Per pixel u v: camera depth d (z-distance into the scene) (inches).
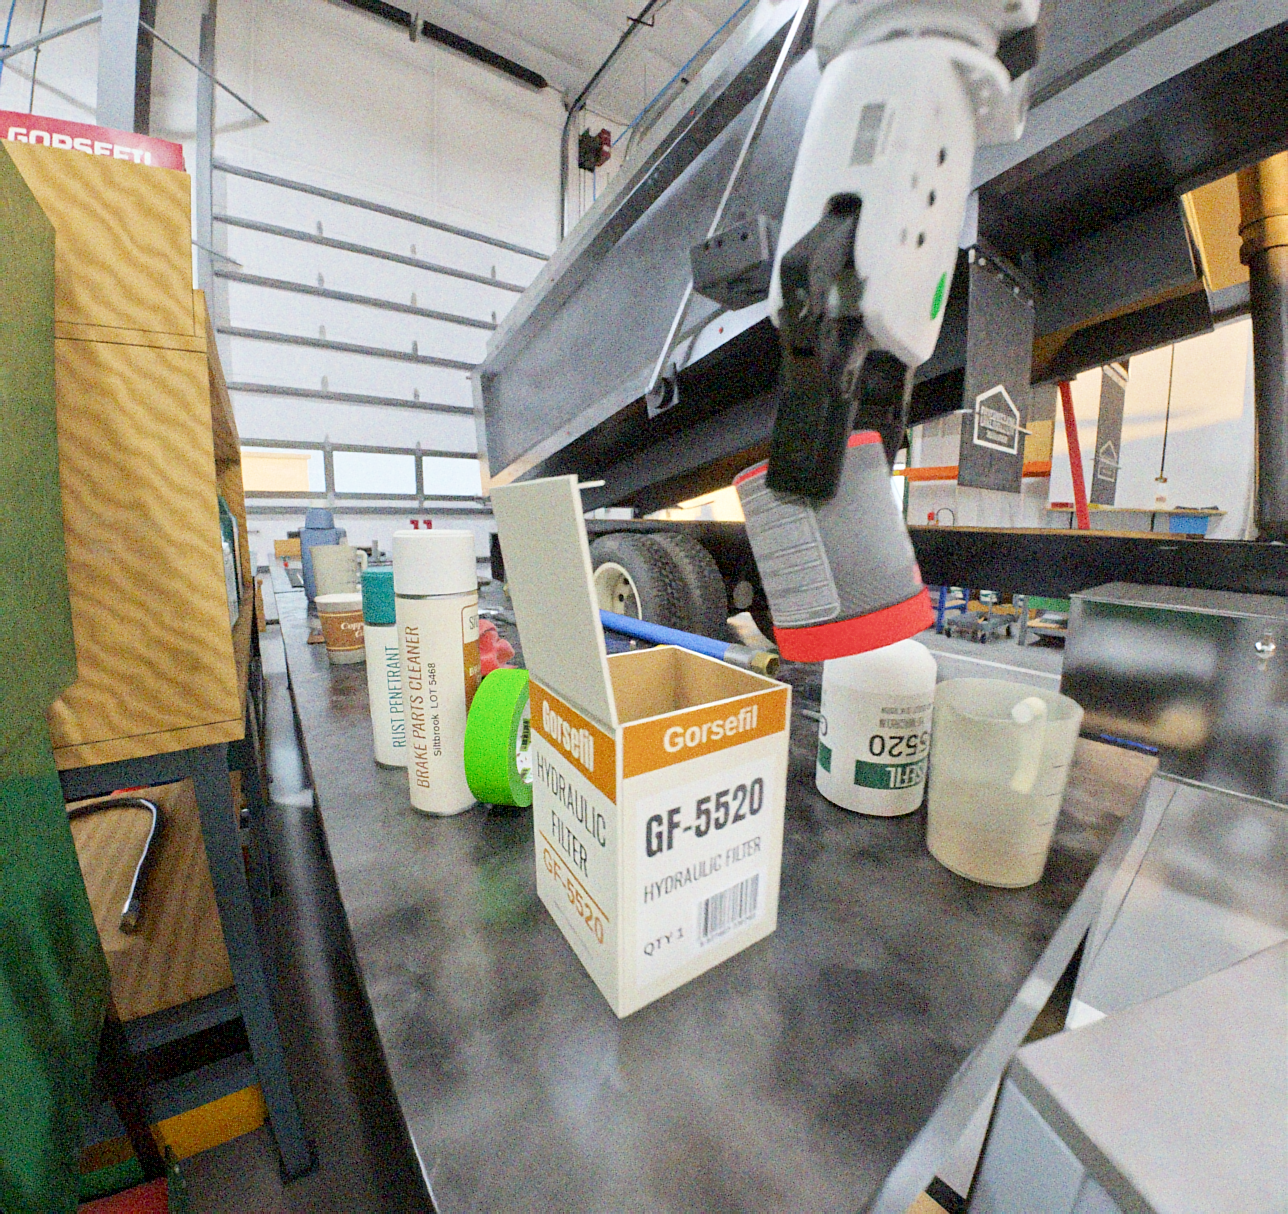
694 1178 7.22
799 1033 9.65
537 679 12.11
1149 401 175.36
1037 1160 7.08
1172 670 52.93
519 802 16.73
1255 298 70.74
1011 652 182.17
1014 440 78.23
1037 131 55.10
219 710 26.67
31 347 17.99
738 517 374.32
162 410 23.73
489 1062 8.98
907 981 10.78
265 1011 30.34
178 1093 27.67
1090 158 58.45
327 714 25.37
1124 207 67.72
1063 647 189.54
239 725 27.30
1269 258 68.13
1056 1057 7.50
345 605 33.28
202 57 171.15
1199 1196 5.25
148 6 157.47
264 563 207.89
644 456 167.50
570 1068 8.94
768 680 11.85
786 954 11.59
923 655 16.94
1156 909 58.00
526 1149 7.57
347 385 217.91
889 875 14.27
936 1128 8.83
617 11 215.50
